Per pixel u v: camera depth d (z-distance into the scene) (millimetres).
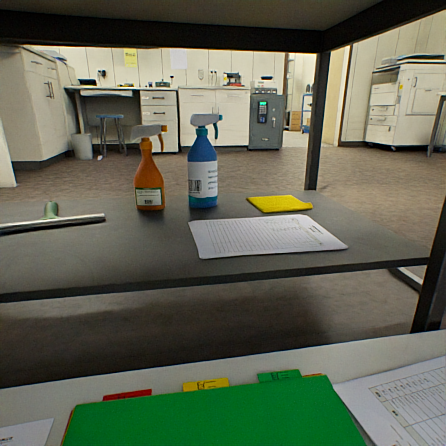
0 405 356
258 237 682
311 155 1068
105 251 618
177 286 526
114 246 641
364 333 760
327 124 5192
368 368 408
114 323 791
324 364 414
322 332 763
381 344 450
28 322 793
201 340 735
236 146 4159
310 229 730
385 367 410
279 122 4153
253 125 4099
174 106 3631
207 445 310
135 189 855
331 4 720
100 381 386
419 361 420
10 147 2714
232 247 632
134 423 331
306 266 564
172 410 346
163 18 835
